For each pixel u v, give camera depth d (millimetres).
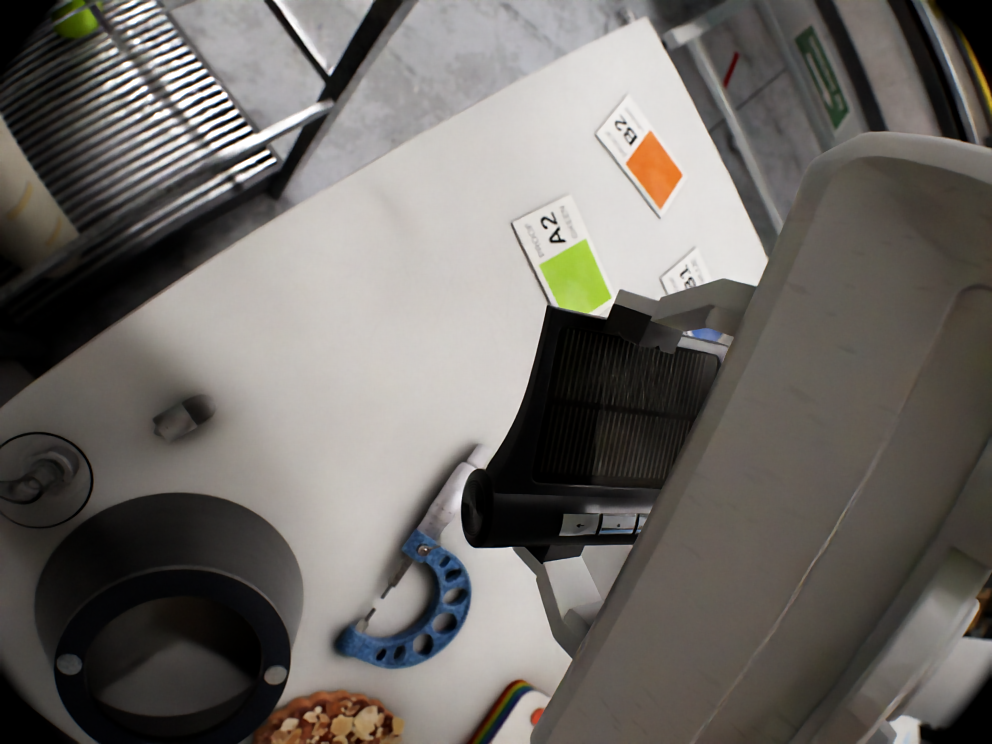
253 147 641
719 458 113
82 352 232
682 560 116
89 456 234
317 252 294
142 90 843
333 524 301
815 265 101
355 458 308
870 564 88
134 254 852
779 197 2222
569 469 161
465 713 349
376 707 304
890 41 2429
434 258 334
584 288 401
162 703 248
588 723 129
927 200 85
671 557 118
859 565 89
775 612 98
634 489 172
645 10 1756
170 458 255
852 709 73
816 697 90
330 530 300
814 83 1646
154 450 250
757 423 107
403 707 324
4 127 383
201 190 909
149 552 208
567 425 159
